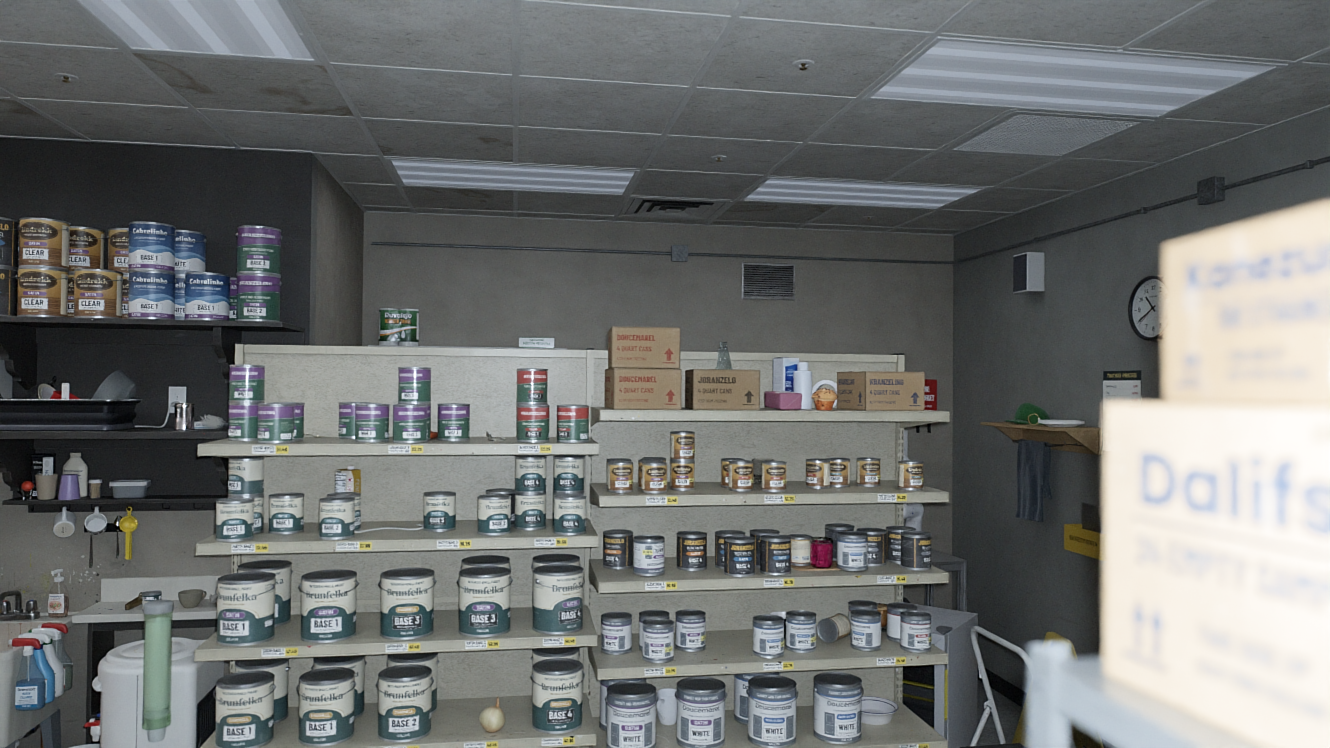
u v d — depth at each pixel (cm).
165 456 397.1
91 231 376.9
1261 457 58.6
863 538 312.9
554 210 540.8
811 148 394.3
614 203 518.3
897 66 292.0
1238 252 65.2
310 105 339.8
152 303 361.4
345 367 320.7
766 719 304.6
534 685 295.9
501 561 312.6
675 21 258.5
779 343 591.9
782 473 308.8
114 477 393.5
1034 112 338.9
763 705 305.1
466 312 558.5
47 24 265.1
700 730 301.4
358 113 348.5
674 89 317.8
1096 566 459.0
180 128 372.7
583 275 570.9
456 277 557.7
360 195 502.7
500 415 329.6
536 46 278.6
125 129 375.0
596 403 335.5
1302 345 59.1
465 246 556.6
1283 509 57.1
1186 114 340.7
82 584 390.8
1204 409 63.1
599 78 307.2
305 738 280.6
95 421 359.7
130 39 275.7
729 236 587.1
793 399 313.0
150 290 361.2
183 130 375.7
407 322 535.4
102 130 376.8
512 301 563.3
